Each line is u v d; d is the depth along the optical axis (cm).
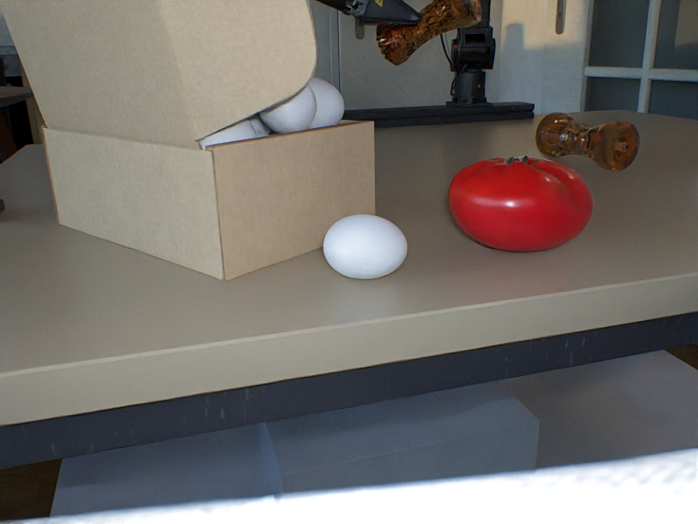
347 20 258.2
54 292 42.3
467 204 45.0
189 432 36.9
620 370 128.7
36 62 50.8
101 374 33.2
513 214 43.4
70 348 34.3
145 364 33.8
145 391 34.2
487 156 88.2
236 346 35.0
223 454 105.2
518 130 112.9
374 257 41.0
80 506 93.7
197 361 34.6
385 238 41.2
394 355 38.1
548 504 9.3
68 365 32.7
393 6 80.5
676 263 45.1
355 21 258.7
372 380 39.4
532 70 263.2
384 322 37.2
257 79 38.8
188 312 38.7
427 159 87.0
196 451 106.1
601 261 45.8
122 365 33.4
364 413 96.4
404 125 121.5
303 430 92.5
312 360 36.6
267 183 44.7
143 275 45.1
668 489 9.8
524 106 127.6
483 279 42.9
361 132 51.3
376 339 37.4
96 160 51.1
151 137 44.6
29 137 341.2
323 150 48.4
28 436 34.2
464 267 45.3
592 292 41.0
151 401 34.6
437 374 40.7
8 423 32.6
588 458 101.9
